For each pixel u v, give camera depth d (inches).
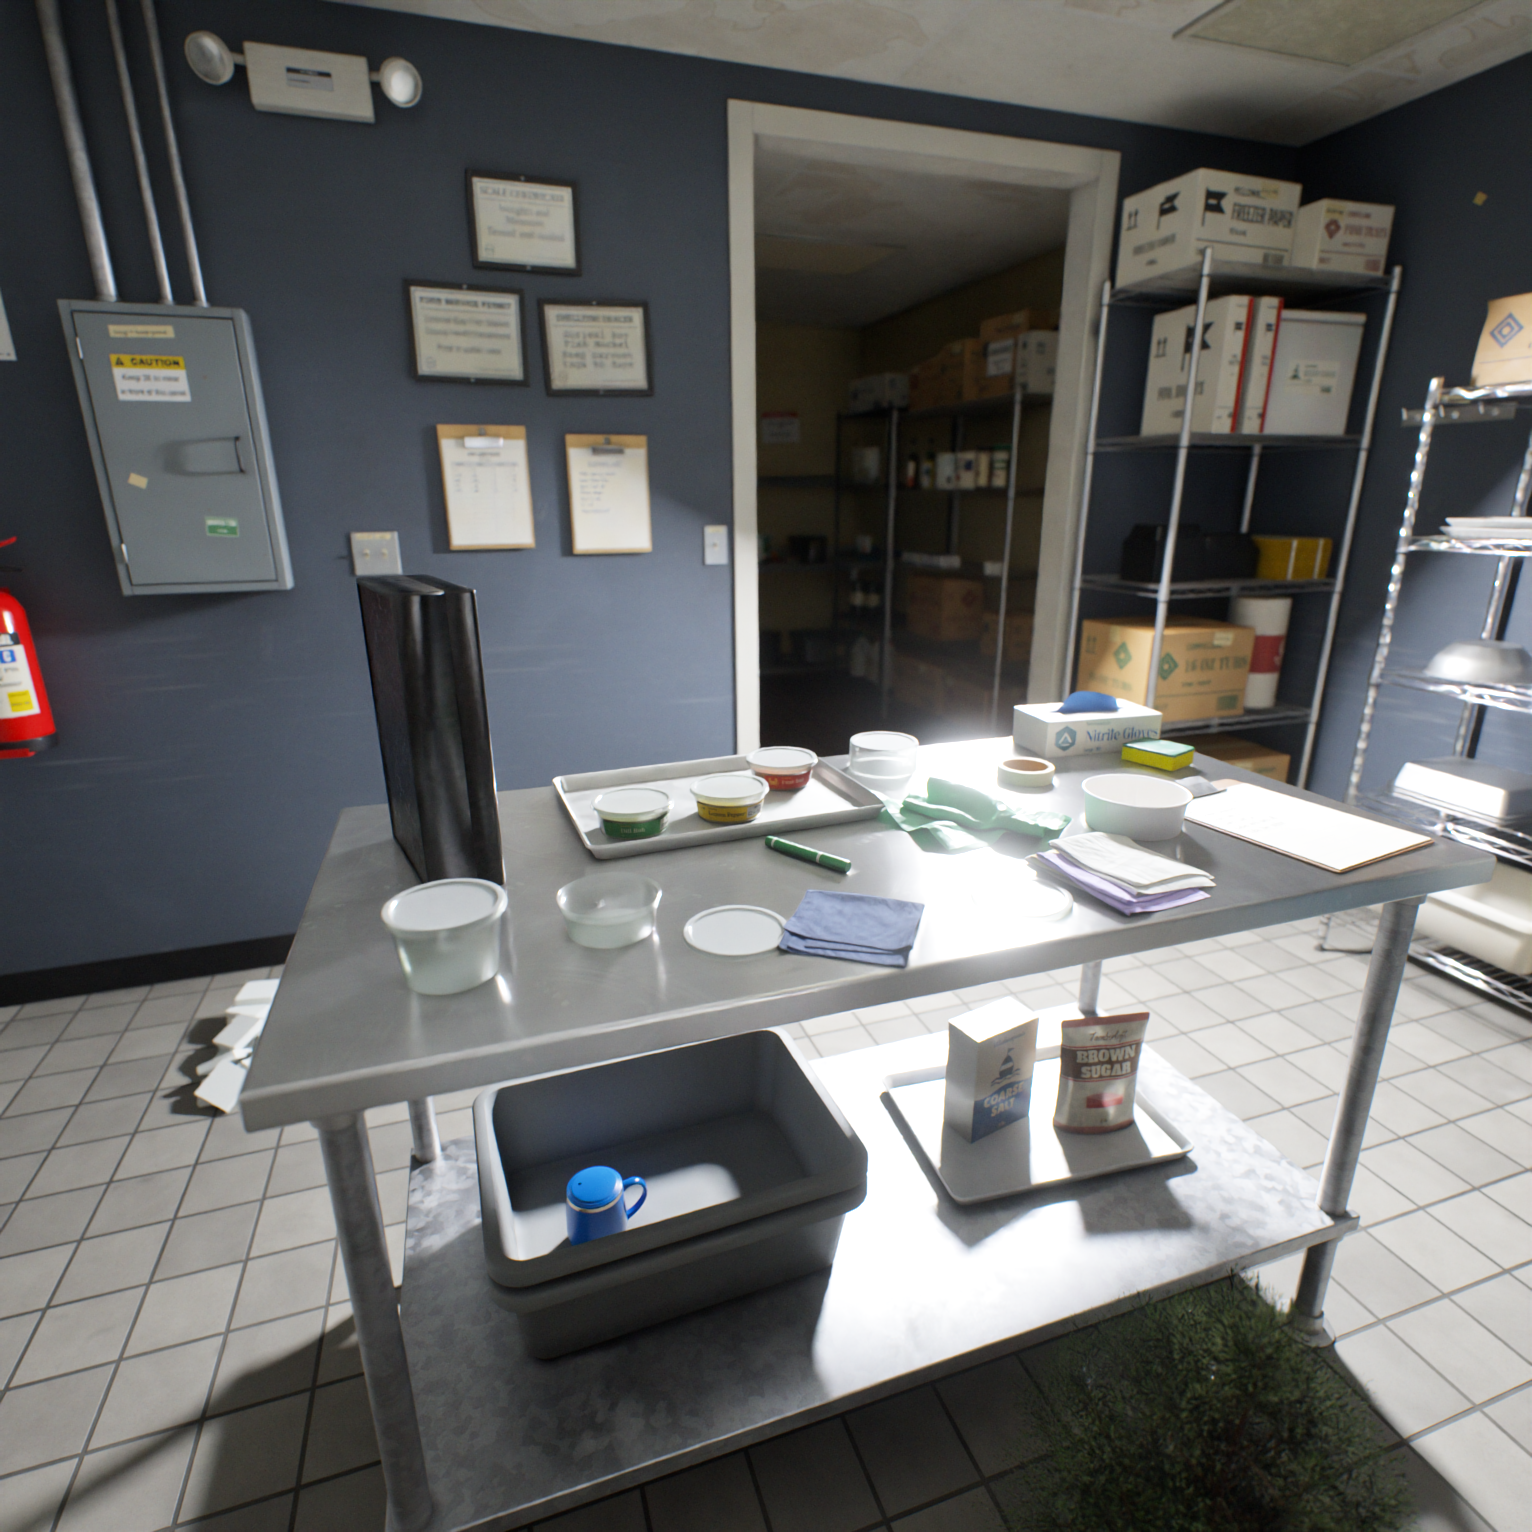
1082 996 75.87
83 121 77.66
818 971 35.39
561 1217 52.59
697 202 95.22
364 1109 29.76
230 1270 62.92
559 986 34.43
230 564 87.52
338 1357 56.50
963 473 173.61
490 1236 43.72
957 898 41.68
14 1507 48.21
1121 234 108.26
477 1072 30.69
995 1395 53.85
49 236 79.09
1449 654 91.44
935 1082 67.03
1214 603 133.60
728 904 41.23
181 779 94.99
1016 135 104.16
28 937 94.56
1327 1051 86.69
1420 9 82.62
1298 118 107.57
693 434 101.97
